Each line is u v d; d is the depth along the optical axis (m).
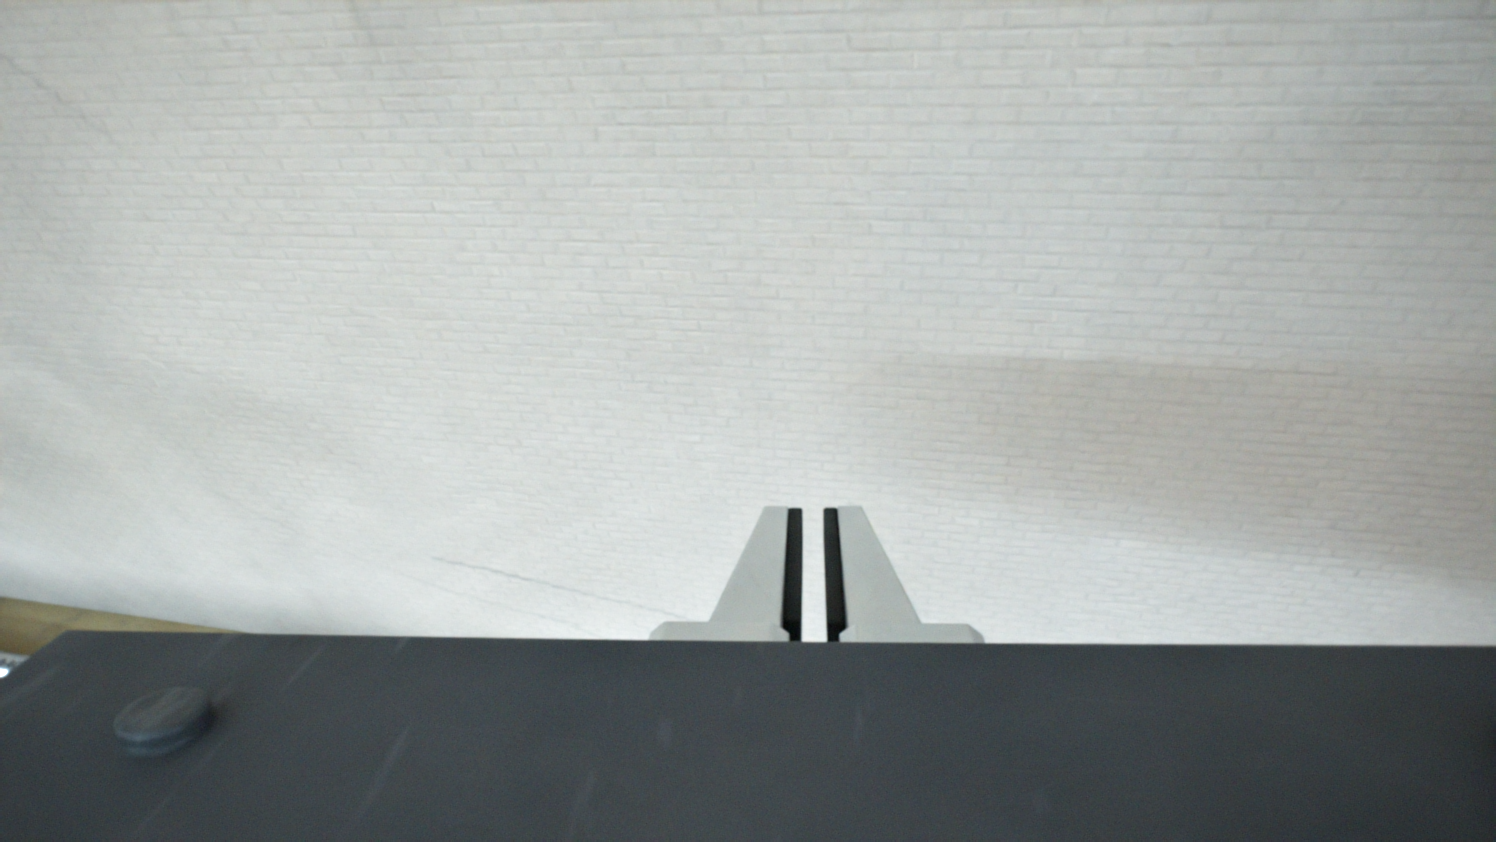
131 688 0.070
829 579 0.114
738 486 0.293
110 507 0.389
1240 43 0.171
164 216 0.261
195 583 0.423
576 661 0.072
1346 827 0.052
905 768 0.058
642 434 0.285
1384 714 0.061
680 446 0.285
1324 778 0.056
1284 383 0.222
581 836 0.054
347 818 0.056
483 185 0.231
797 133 0.203
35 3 0.220
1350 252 0.195
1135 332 0.221
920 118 0.195
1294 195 0.189
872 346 0.241
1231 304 0.210
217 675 0.072
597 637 0.380
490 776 0.059
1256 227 0.196
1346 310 0.205
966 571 0.299
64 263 0.284
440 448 0.311
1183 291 0.211
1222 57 0.173
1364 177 0.184
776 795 0.057
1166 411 0.236
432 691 0.069
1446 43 0.164
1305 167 0.185
